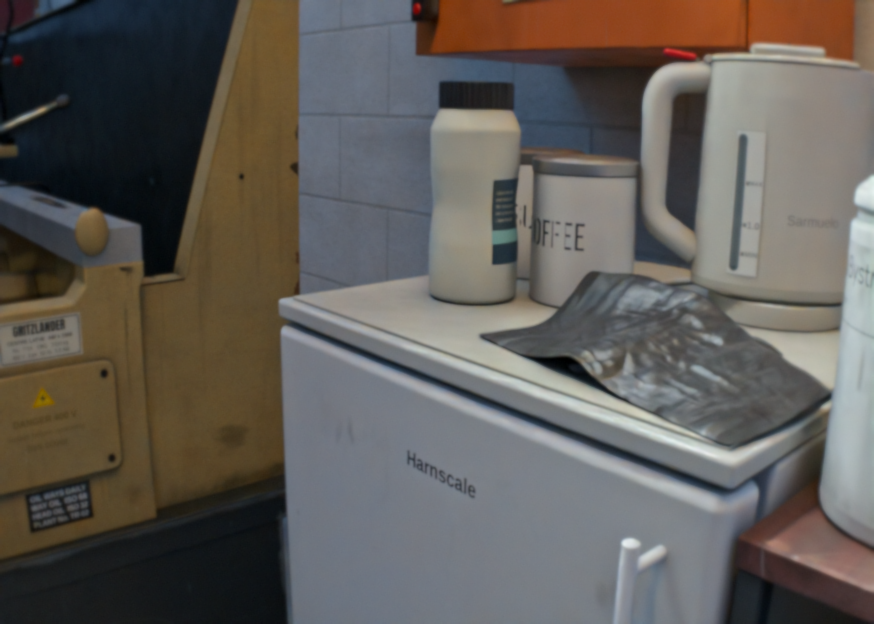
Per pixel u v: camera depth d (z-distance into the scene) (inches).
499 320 31.51
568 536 23.47
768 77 29.25
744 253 30.64
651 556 20.41
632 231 33.36
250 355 49.80
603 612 22.70
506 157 32.83
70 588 40.85
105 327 42.28
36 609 39.67
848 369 19.24
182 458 47.74
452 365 26.73
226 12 54.42
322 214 85.82
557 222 32.82
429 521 28.45
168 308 45.79
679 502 20.36
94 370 41.84
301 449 34.68
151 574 44.01
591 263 32.65
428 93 71.04
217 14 55.47
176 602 45.30
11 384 38.93
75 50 81.34
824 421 22.66
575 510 23.16
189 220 46.87
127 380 43.54
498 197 33.06
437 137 33.18
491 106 32.42
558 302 33.34
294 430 34.93
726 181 30.90
